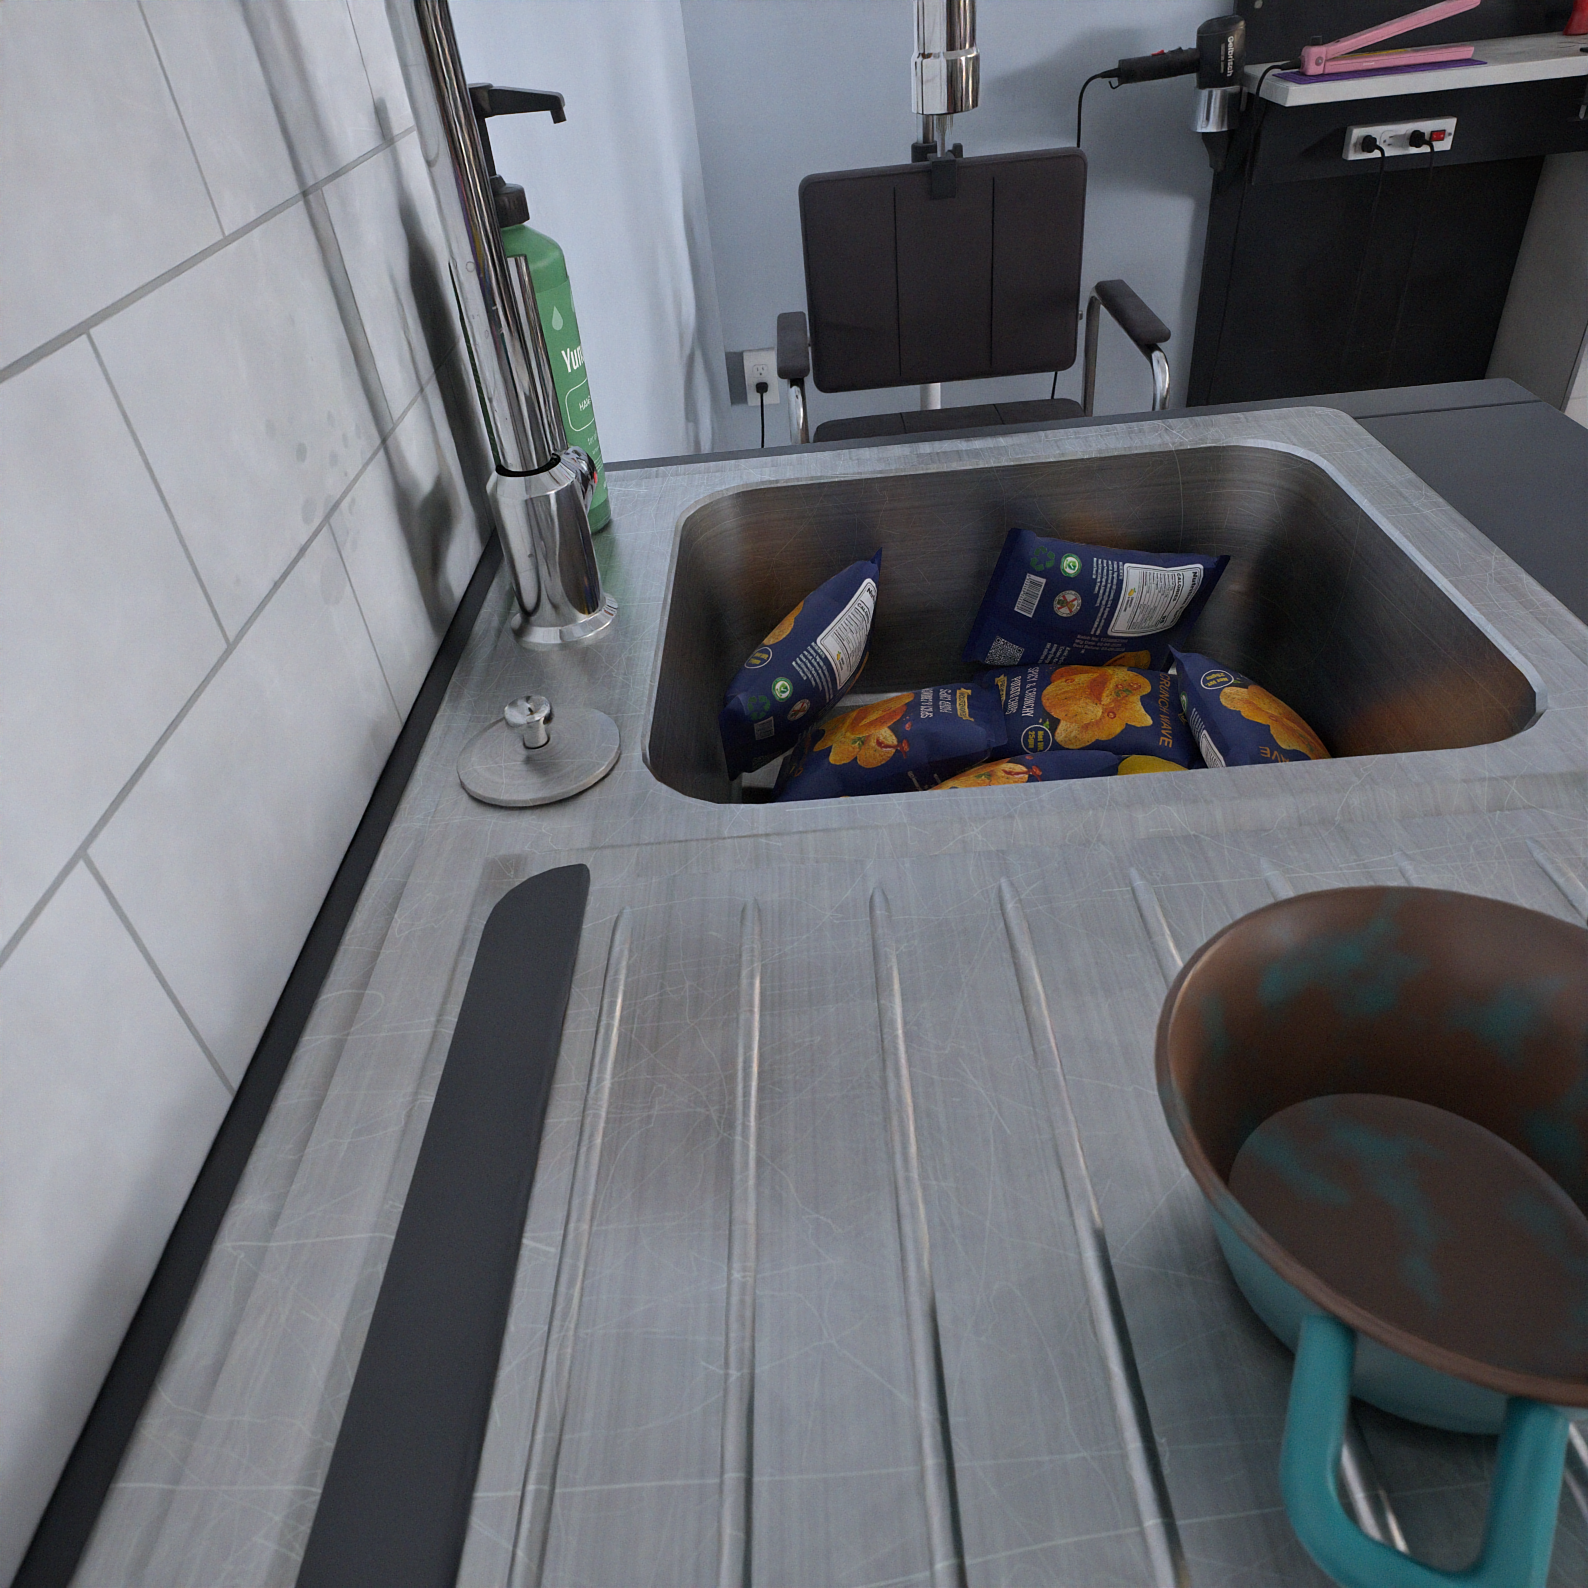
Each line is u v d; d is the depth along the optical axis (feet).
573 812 1.462
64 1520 0.849
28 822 0.891
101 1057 0.954
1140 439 2.246
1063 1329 0.906
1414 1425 0.828
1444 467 2.040
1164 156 7.910
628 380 4.099
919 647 2.449
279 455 1.353
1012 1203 0.996
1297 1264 0.711
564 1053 1.176
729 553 2.301
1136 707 2.137
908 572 2.356
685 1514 0.826
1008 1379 0.879
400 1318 0.950
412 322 1.842
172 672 1.100
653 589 1.931
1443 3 6.661
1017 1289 0.935
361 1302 0.958
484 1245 0.997
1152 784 1.399
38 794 0.905
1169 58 7.157
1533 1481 0.623
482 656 1.796
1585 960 0.902
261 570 1.288
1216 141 7.400
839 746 2.067
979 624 2.307
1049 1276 0.941
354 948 1.291
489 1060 1.161
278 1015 1.238
